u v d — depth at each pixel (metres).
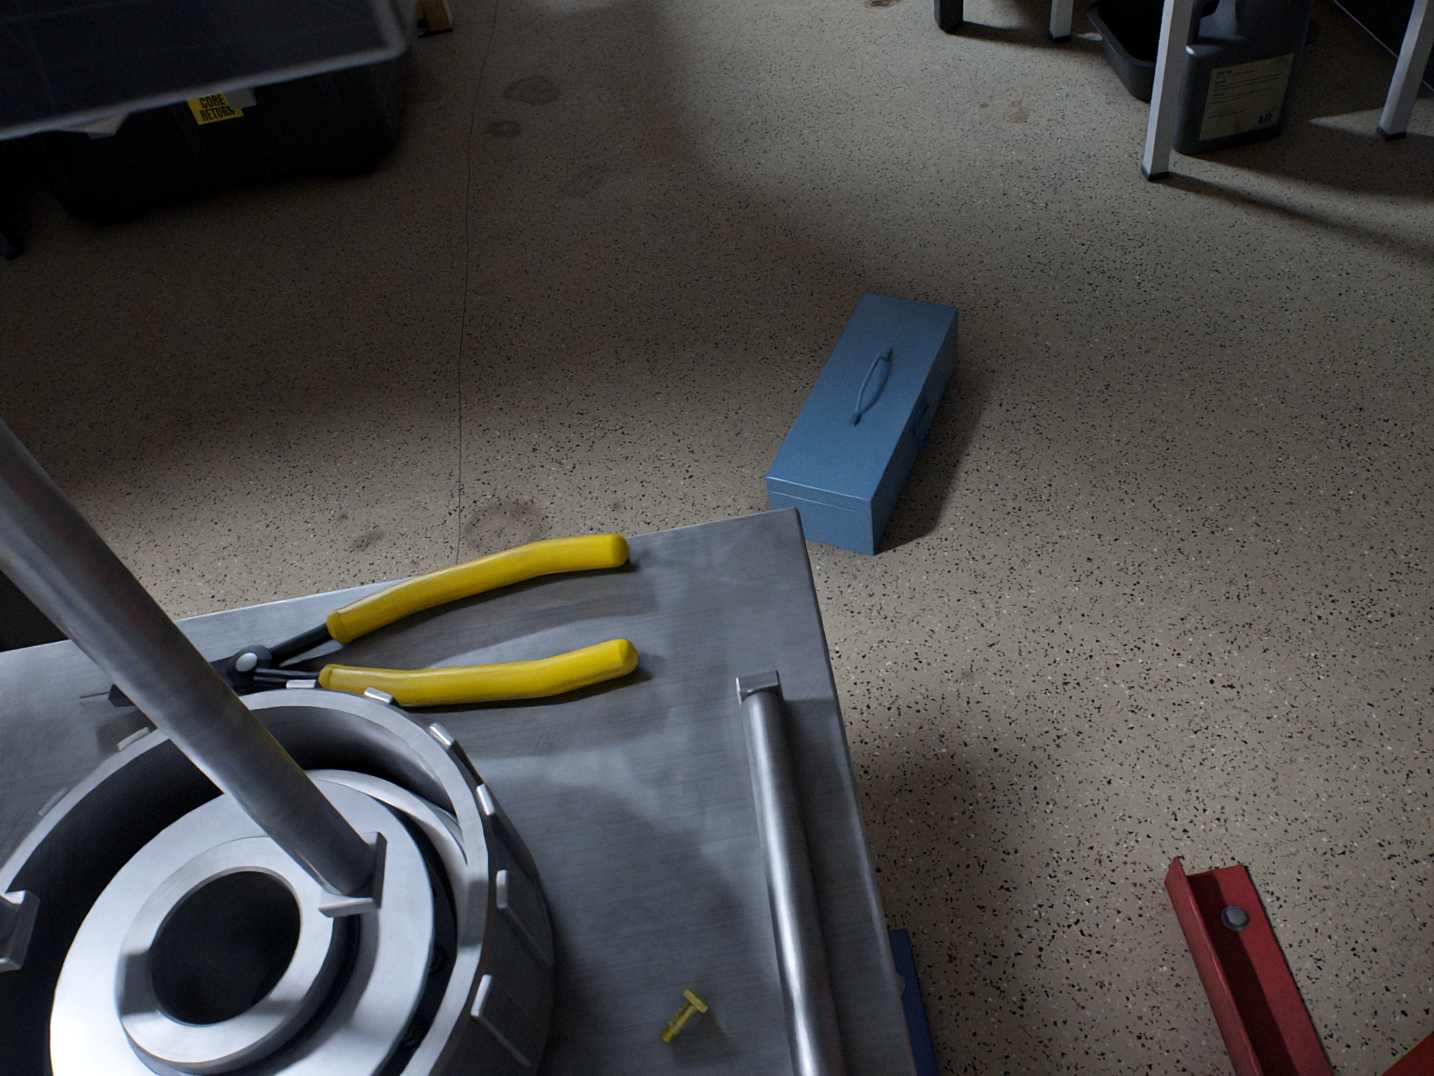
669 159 1.990
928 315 1.471
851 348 1.446
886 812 1.134
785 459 1.331
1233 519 1.320
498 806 0.293
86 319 1.898
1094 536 1.329
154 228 2.068
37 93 0.097
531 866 0.311
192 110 1.917
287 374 1.723
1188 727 1.153
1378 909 1.009
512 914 0.273
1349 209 1.674
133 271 1.979
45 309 1.936
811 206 1.841
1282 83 1.738
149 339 1.833
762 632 0.382
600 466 1.506
